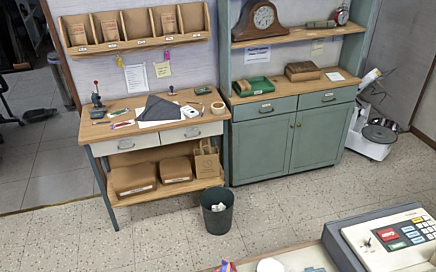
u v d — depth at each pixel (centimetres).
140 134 201.4
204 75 241.9
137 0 200.0
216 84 249.0
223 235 243.9
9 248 241.4
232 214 239.8
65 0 189.8
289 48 245.4
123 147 206.0
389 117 359.9
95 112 216.7
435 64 296.9
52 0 188.1
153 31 201.3
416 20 302.2
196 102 225.0
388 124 333.9
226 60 216.5
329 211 258.8
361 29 225.5
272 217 256.0
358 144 305.1
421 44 301.8
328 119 259.0
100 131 200.9
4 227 257.6
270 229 246.9
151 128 201.5
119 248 237.9
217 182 250.8
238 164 261.9
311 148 273.5
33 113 393.6
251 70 247.9
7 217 265.9
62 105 413.6
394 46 333.8
